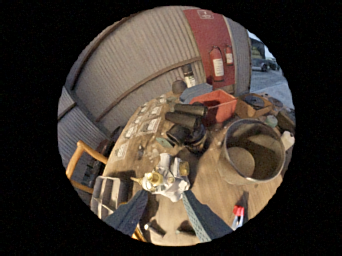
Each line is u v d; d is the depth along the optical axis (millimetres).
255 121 82
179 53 837
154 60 886
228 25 346
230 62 734
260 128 78
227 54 669
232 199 79
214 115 202
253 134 96
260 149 86
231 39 528
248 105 701
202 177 138
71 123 704
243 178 52
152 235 54
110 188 167
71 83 552
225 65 860
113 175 222
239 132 112
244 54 792
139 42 636
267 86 1241
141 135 350
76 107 853
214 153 166
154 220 87
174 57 886
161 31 569
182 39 684
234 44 570
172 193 116
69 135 615
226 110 190
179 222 77
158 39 652
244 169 104
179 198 108
